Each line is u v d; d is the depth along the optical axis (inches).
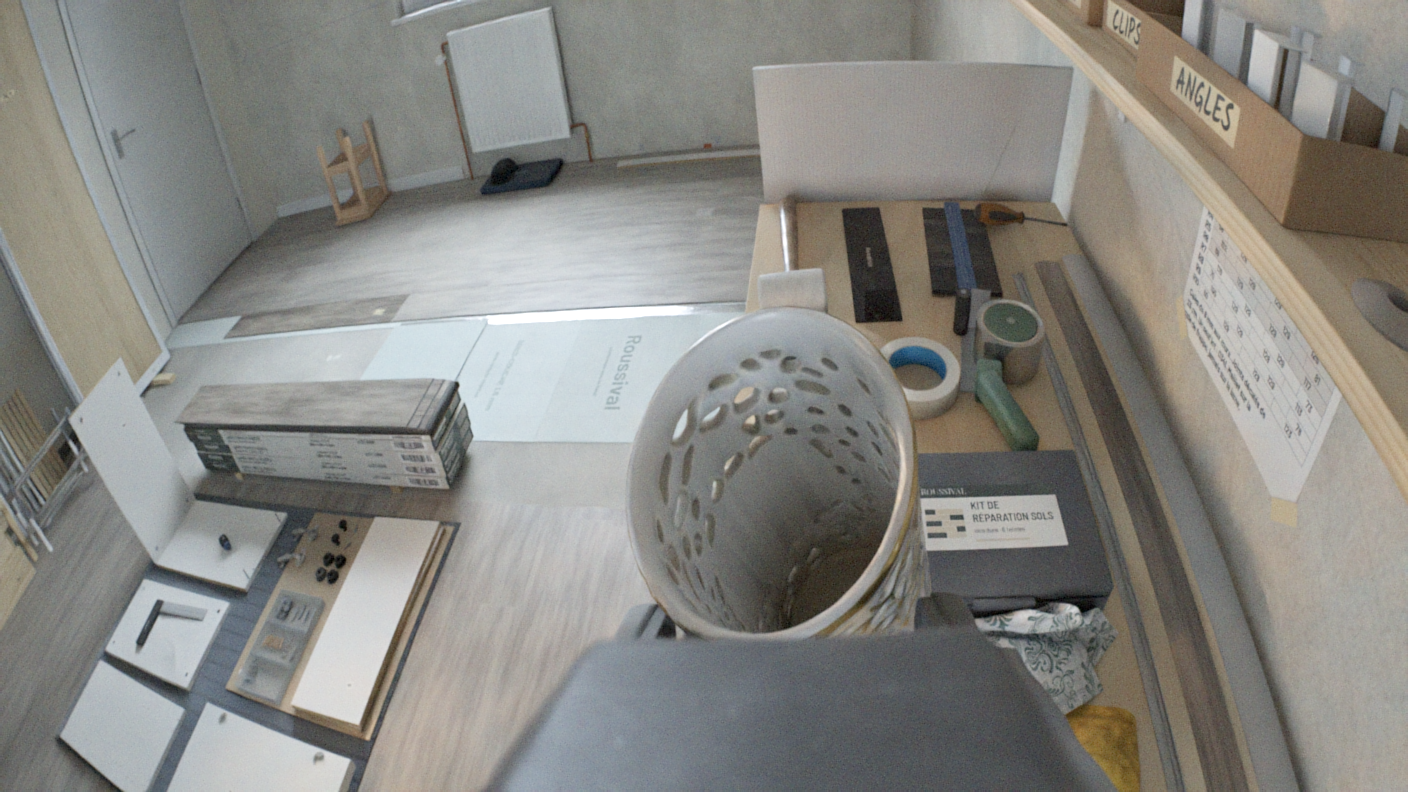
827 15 119.86
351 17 127.90
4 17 63.54
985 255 39.06
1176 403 28.22
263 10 127.01
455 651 59.74
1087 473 26.72
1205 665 19.28
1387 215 10.39
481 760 51.66
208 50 126.08
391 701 56.04
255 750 50.42
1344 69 11.68
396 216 138.96
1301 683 16.79
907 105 41.03
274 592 65.89
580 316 97.89
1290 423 18.63
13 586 65.64
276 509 76.02
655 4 122.75
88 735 50.32
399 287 113.71
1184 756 17.48
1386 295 8.86
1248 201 12.34
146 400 102.68
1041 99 39.01
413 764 51.45
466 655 59.35
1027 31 48.94
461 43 126.39
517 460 77.81
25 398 81.18
